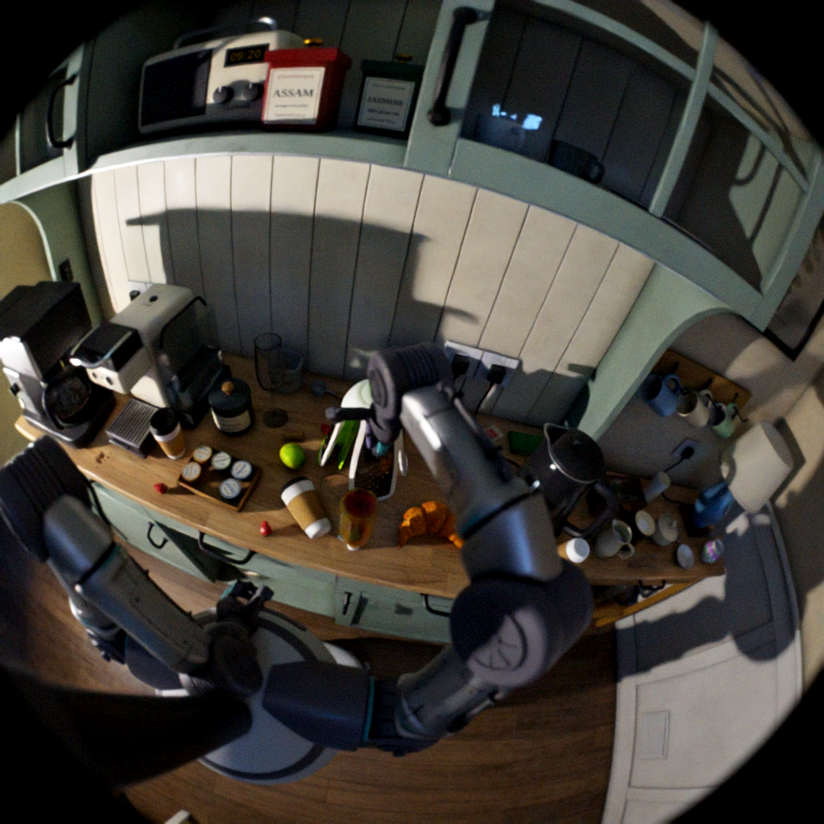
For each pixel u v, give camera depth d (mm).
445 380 288
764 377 675
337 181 552
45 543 143
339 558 590
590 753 883
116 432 589
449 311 721
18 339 328
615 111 372
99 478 551
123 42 160
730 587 800
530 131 441
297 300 747
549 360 765
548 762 871
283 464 697
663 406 729
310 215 604
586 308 659
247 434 726
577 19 230
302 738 242
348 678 300
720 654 684
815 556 458
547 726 1005
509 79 397
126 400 701
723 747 383
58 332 432
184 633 207
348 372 877
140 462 608
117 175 512
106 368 476
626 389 619
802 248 197
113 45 148
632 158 424
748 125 141
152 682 231
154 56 219
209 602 1159
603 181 472
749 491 657
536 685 1149
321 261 674
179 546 859
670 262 285
